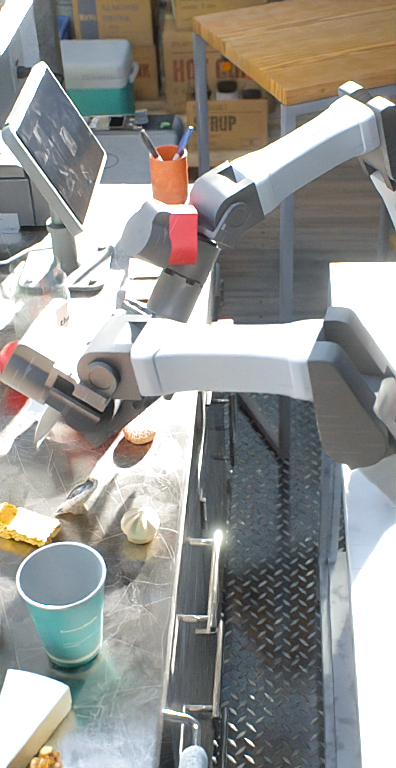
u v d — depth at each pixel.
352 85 1.341
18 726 1.014
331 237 3.606
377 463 0.995
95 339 1.047
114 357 1.020
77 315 1.627
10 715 1.025
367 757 1.082
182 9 3.876
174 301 1.302
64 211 1.523
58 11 5.125
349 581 1.283
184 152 1.864
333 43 2.304
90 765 1.015
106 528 1.264
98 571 1.090
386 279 1.792
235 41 2.338
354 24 2.392
